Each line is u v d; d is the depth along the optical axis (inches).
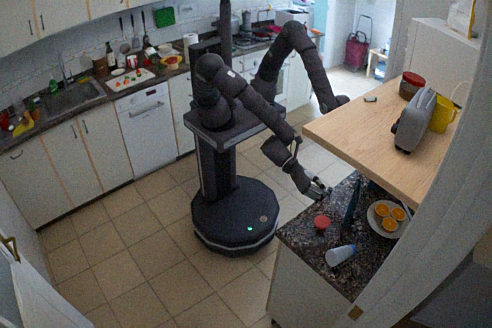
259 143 116.17
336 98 43.54
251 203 80.08
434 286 18.09
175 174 103.92
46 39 72.05
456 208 14.06
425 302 54.44
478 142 11.80
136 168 95.64
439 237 15.81
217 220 75.95
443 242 15.59
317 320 43.83
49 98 78.96
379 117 31.71
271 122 38.95
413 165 25.29
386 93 36.52
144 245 81.45
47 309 37.47
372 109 33.05
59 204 81.82
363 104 33.90
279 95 122.36
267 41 105.15
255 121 56.69
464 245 14.41
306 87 131.47
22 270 35.91
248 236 72.01
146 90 82.96
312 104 138.83
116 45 90.01
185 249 80.69
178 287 71.54
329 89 42.66
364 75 168.26
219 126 53.80
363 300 26.04
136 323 62.93
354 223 42.57
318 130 29.64
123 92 77.40
